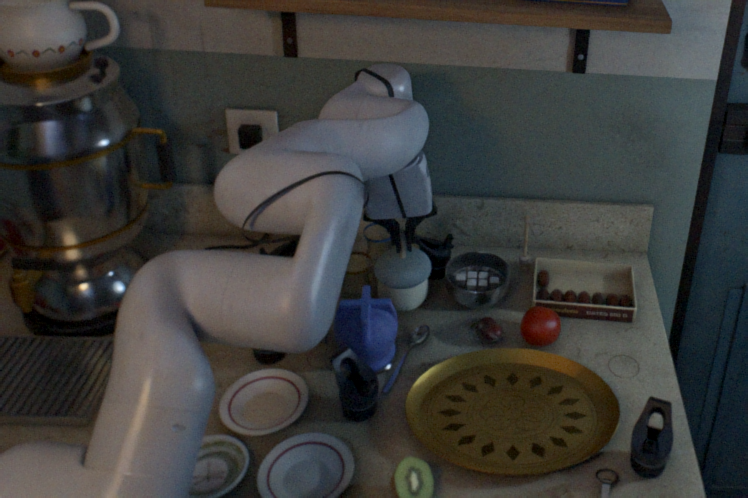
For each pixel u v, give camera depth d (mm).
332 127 934
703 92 1382
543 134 1405
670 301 1578
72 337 1186
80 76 1091
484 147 1411
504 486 1039
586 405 1164
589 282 1413
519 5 1124
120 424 642
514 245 1487
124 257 1254
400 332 1271
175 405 657
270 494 986
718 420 1843
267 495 982
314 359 1207
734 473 1932
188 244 1423
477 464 1061
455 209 1448
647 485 1057
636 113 1394
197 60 1318
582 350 1268
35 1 1034
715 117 1461
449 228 1465
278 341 725
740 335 1734
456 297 1308
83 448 661
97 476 627
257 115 1353
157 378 657
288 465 1034
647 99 1383
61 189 1083
